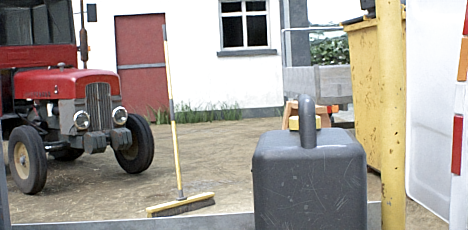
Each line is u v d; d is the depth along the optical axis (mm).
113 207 4304
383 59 1059
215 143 7670
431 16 1763
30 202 4571
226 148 7148
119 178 5485
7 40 5600
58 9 6015
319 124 1000
